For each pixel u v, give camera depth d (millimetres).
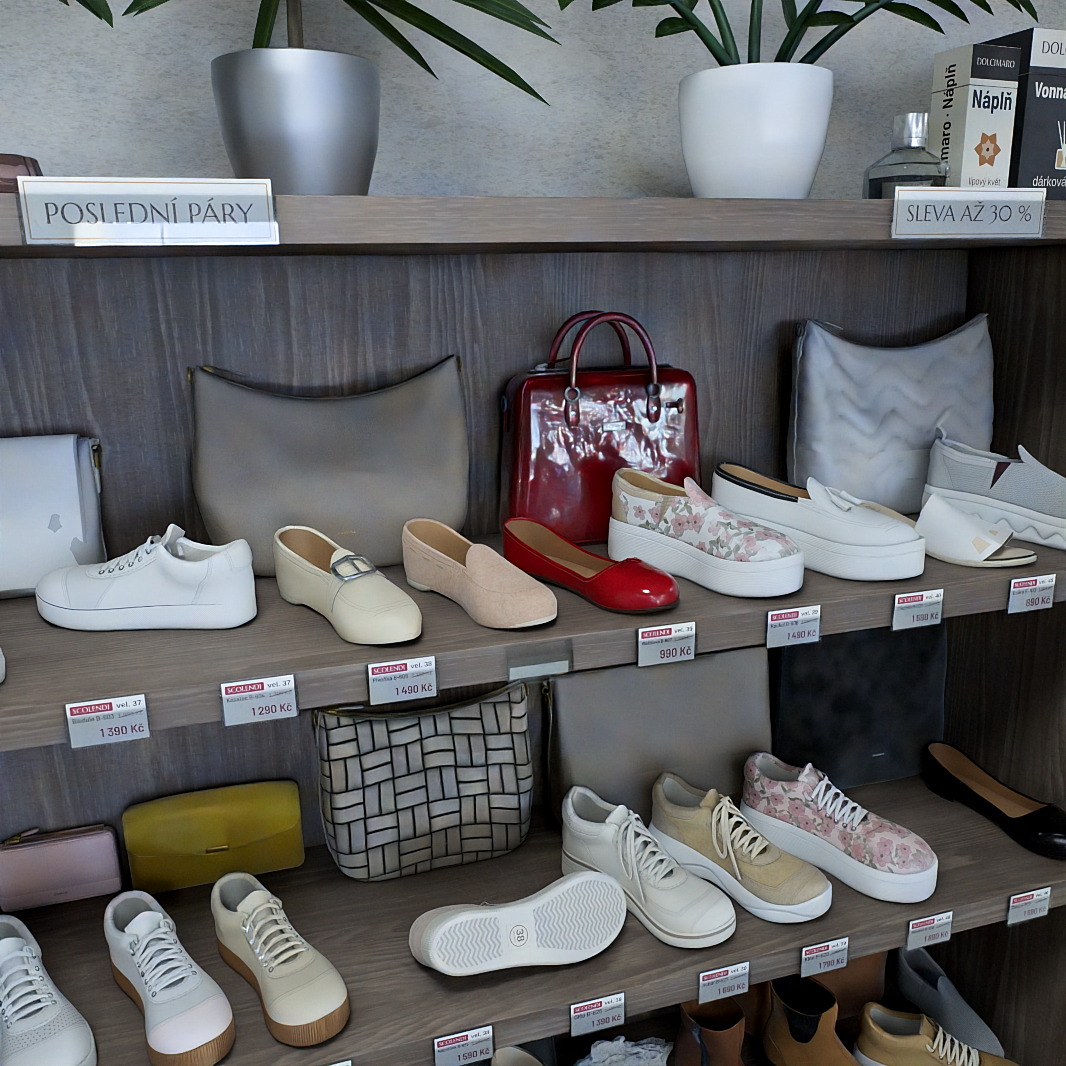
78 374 1196
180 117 1188
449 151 1293
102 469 1230
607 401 1292
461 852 1372
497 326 1340
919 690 1563
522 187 1334
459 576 1089
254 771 1388
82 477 1156
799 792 1364
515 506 1293
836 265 1475
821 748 1523
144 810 1313
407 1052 1072
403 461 1237
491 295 1327
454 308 1316
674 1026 1701
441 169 1296
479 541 1372
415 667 960
